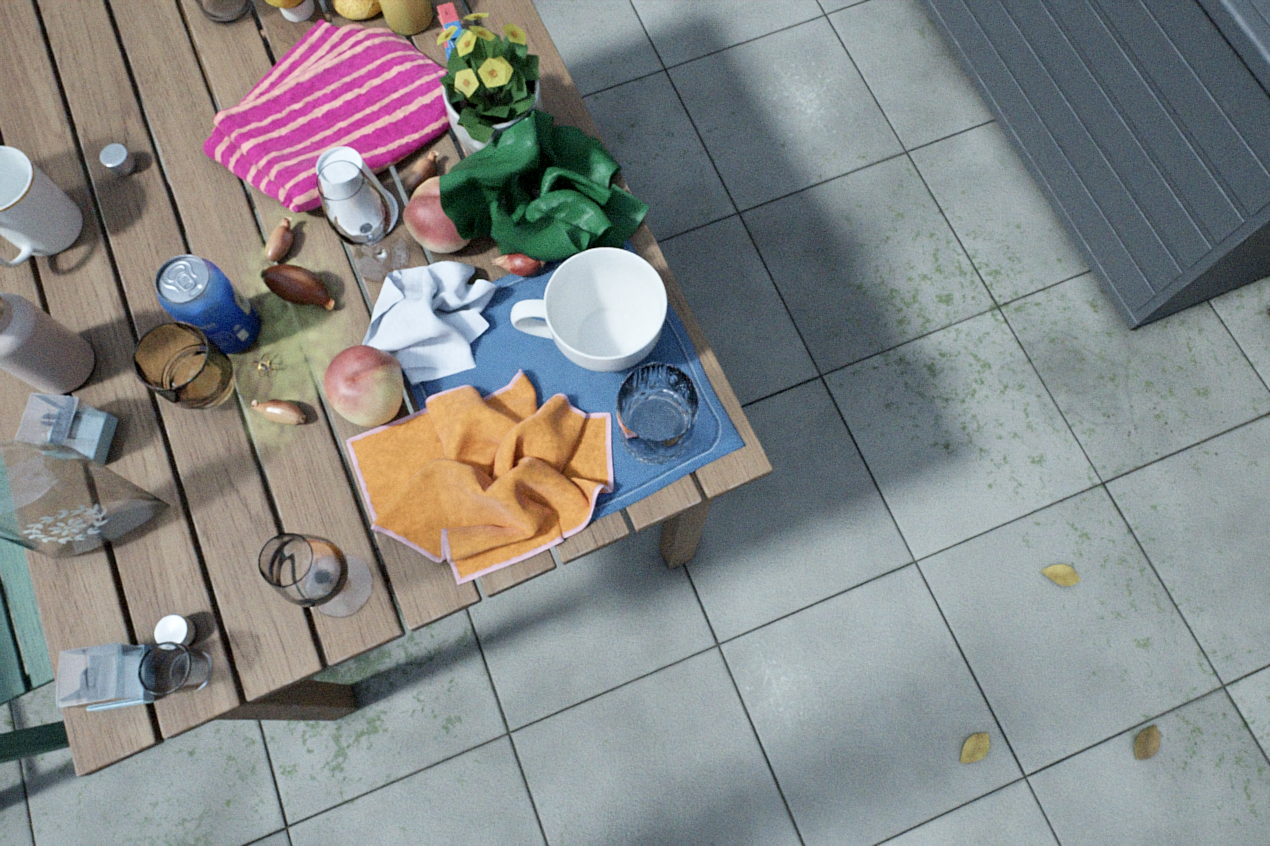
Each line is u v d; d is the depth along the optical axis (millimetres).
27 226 974
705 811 1523
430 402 955
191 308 884
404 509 920
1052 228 1877
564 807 1526
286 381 979
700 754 1552
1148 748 1548
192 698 875
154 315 1005
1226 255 1503
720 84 1996
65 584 910
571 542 922
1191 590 1638
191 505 936
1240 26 1306
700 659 1602
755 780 1539
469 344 992
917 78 1999
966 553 1661
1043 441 1729
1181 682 1587
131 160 1055
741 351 1791
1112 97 1600
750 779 1539
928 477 1708
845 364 1784
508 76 948
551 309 933
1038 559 1657
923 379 1771
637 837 1511
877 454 1722
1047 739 1558
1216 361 1781
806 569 1653
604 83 1998
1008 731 1562
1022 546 1665
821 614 1626
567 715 1573
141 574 913
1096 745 1557
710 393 972
